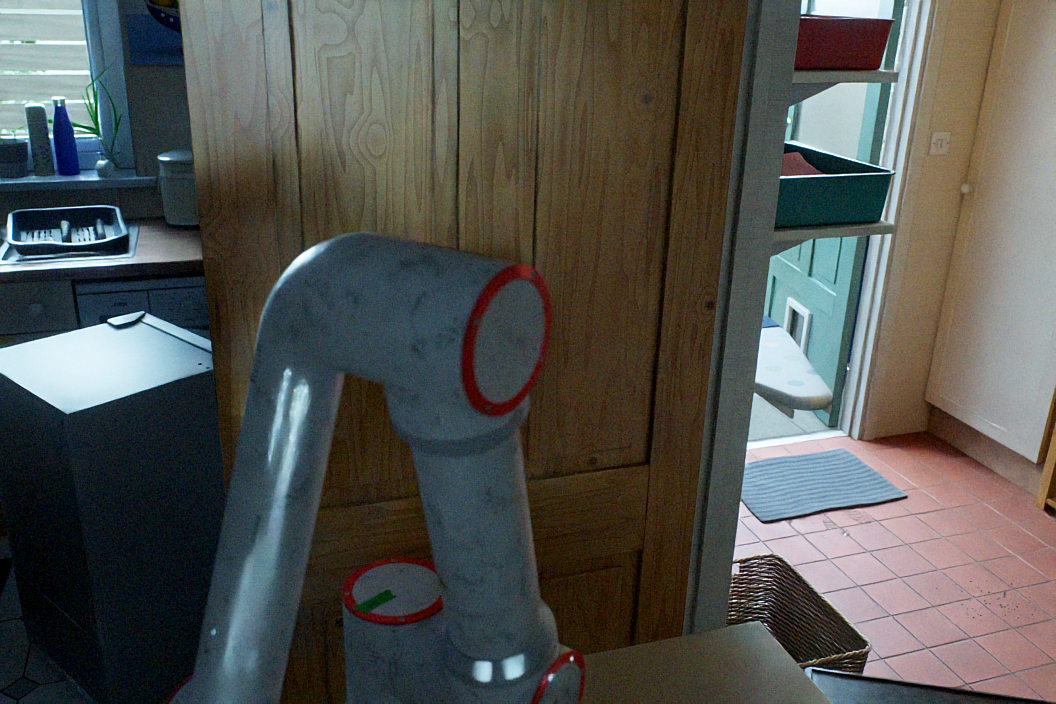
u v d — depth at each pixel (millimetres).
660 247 1592
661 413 1696
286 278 759
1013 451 3613
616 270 1572
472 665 874
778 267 4491
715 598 1954
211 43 1251
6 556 2988
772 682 1198
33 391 2104
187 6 1227
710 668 1220
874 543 3205
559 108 1443
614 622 1839
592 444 1677
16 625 2675
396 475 1571
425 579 1023
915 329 3833
